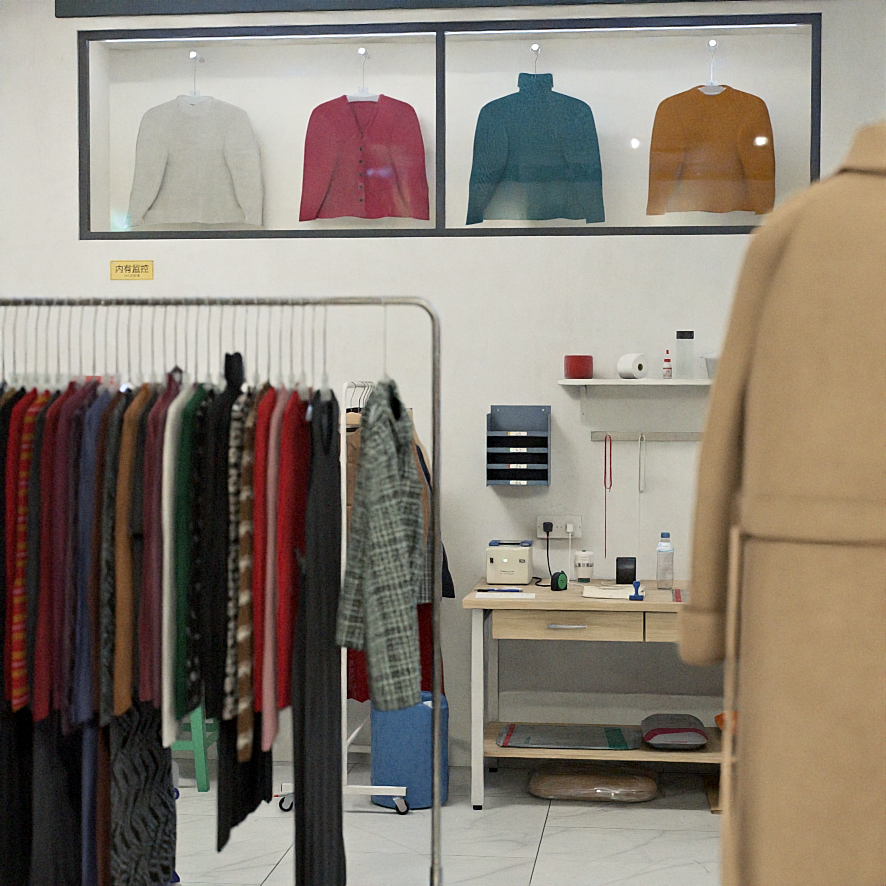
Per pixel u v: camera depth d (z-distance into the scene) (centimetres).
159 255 705.7
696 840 588.8
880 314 226.6
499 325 690.0
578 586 662.5
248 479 339.1
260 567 339.9
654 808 631.9
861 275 227.3
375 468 342.1
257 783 374.0
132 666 348.7
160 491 341.8
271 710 338.2
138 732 362.9
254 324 702.0
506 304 689.4
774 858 231.1
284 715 706.8
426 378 694.4
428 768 629.6
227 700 335.7
